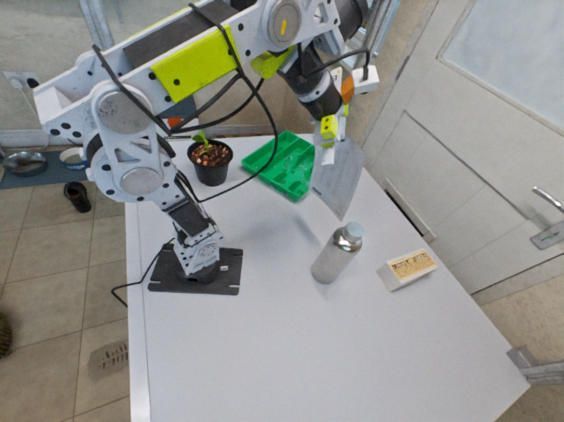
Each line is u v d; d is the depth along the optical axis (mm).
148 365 457
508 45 686
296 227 744
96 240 1327
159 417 415
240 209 743
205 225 415
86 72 226
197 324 518
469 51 1455
